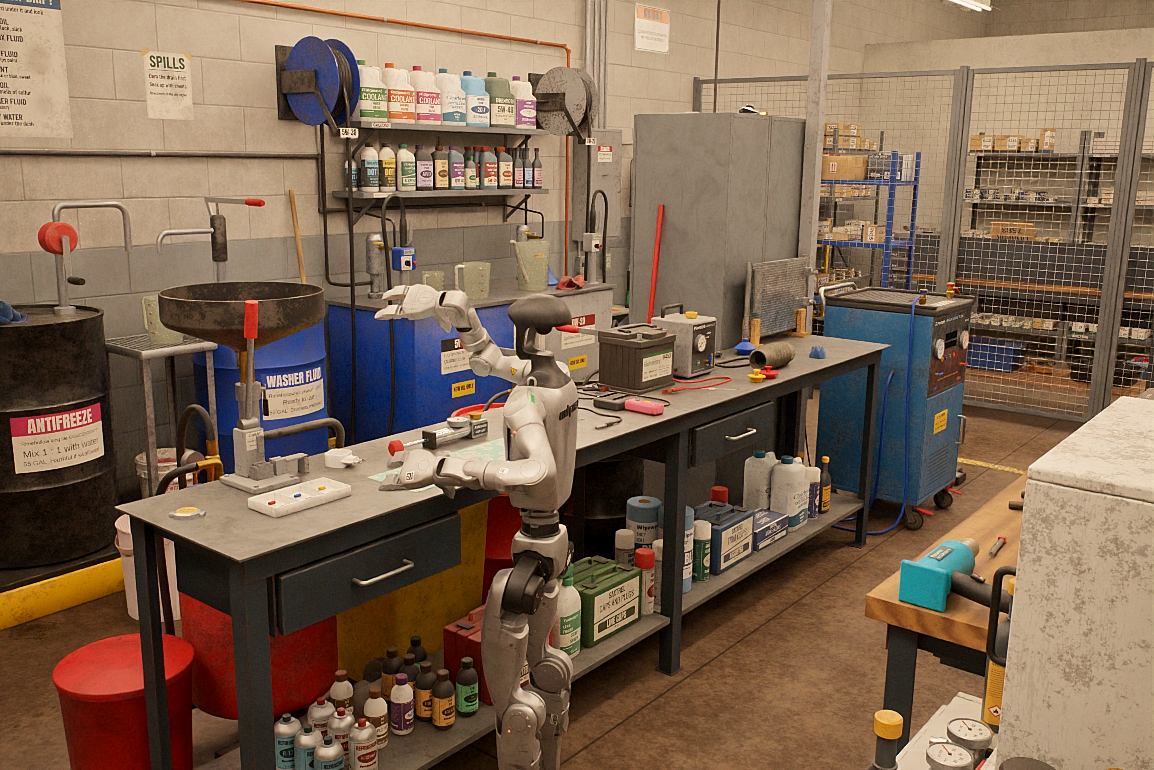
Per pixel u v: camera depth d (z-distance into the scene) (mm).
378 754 2504
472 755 2859
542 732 2630
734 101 8138
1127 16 11404
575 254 6852
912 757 1460
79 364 3707
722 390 3399
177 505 2214
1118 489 1023
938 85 9473
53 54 4094
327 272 5239
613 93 6924
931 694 3225
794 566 4227
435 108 5388
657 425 3033
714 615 3761
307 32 4994
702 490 4293
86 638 3510
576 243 6843
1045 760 1111
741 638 3583
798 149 4403
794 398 4583
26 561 3693
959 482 5314
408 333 4890
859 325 4619
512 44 6106
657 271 4211
